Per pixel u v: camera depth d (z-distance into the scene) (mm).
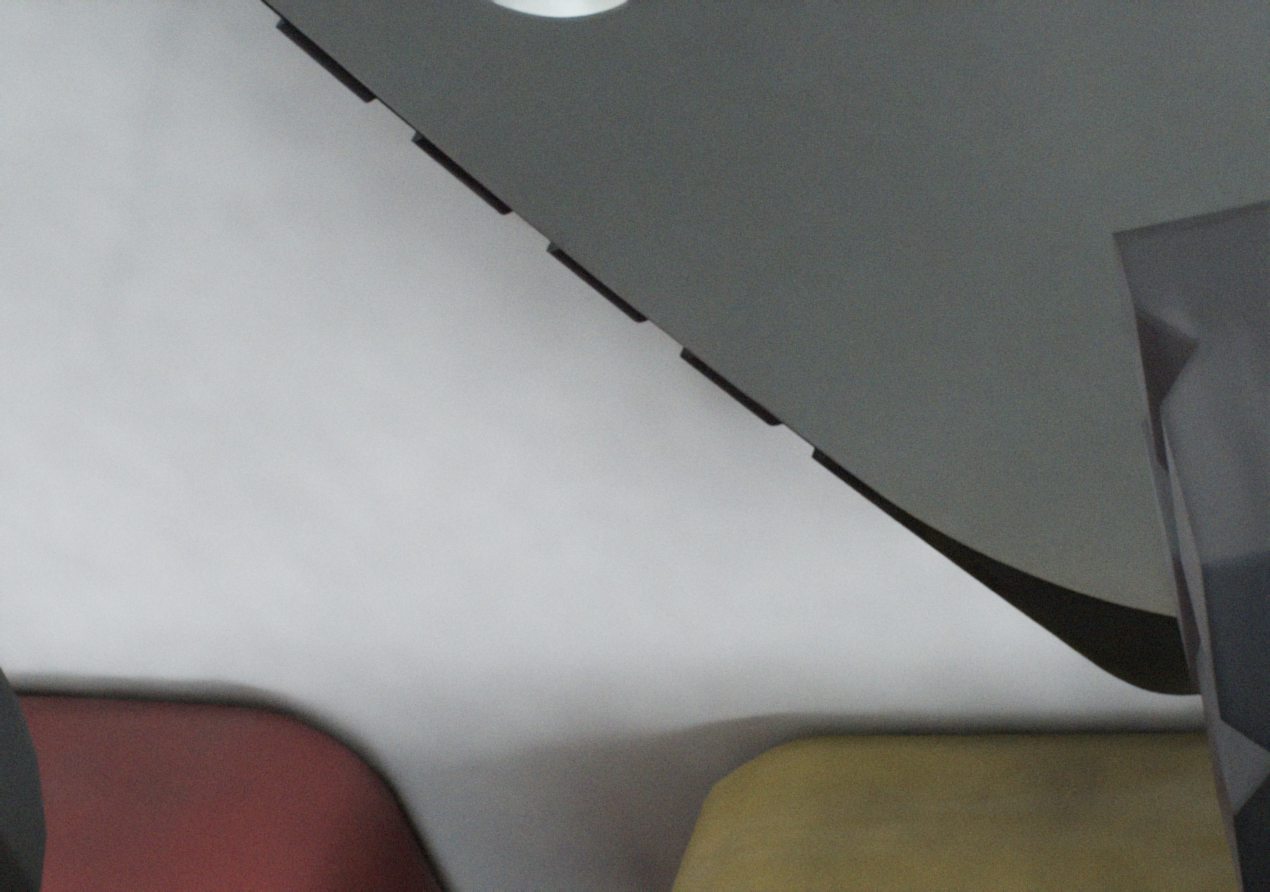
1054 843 226
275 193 223
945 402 177
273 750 262
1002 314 171
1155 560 181
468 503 242
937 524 186
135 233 230
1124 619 188
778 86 164
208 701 273
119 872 254
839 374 179
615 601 245
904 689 242
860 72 161
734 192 170
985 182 164
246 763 261
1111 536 181
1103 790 228
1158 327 84
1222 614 78
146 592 264
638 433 229
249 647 265
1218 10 151
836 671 243
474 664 257
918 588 232
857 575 233
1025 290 169
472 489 240
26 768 103
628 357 224
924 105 161
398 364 232
